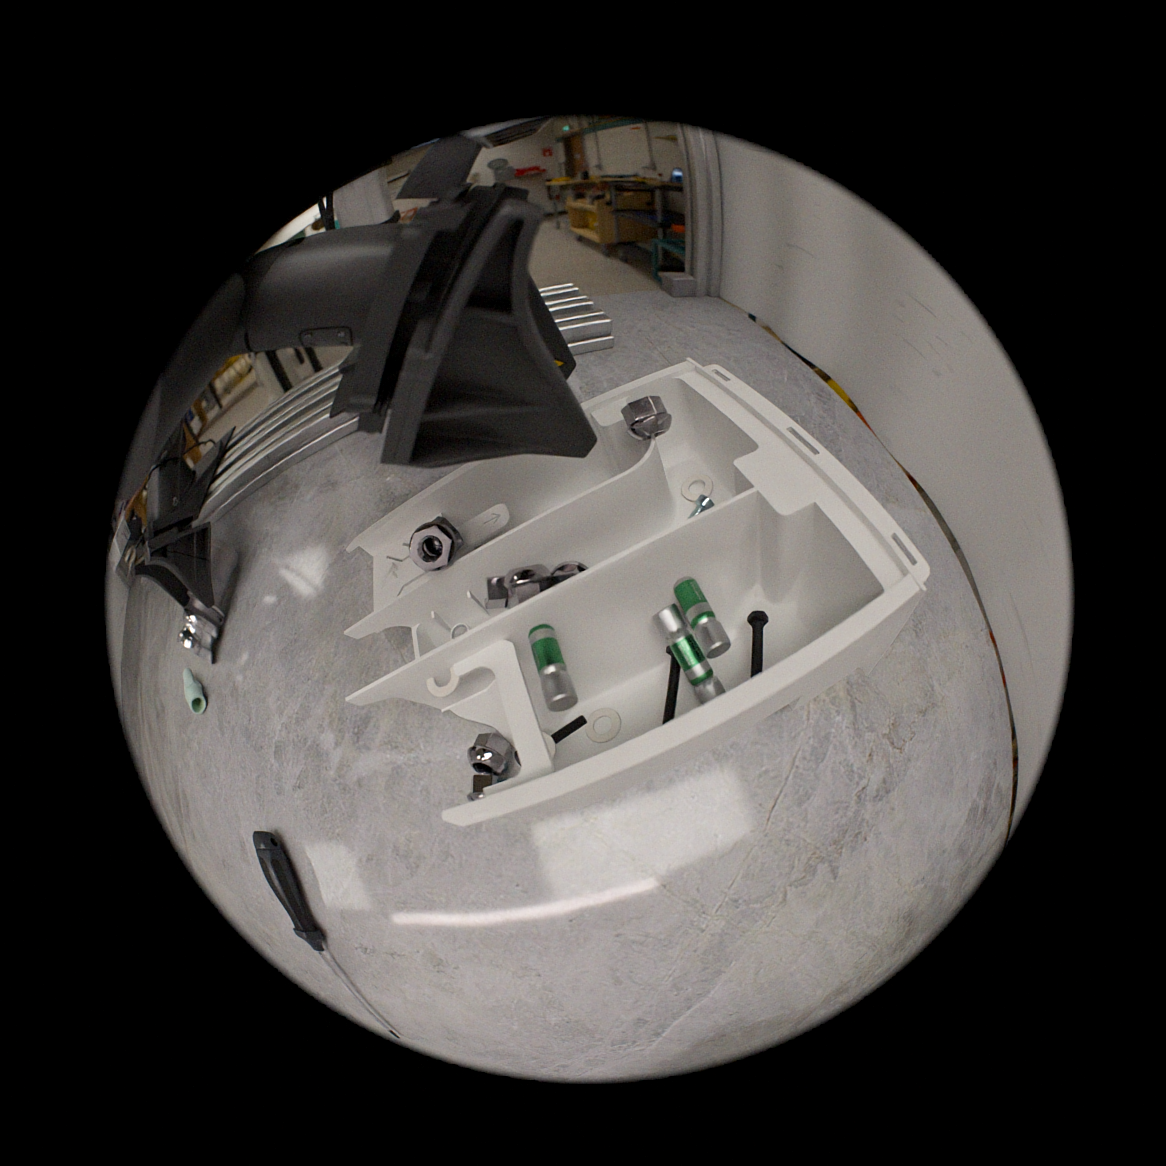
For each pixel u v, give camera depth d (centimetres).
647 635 21.7
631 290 205.7
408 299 9.1
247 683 25.9
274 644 27.4
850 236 17.9
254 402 216.3
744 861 19.1
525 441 15.7
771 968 14.6
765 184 20.8
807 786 20.7
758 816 20.3
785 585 20.6
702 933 17.1
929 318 16.0
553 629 19.2
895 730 21.2
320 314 8.1
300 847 19.8
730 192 27.6
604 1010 14.4
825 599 18.4
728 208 31.3
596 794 17.9
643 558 17.9
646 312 45.2
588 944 17.4
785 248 29.3
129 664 28.0
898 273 15.5
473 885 19.5
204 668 26.8
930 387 22.0
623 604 20.0
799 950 15.0
